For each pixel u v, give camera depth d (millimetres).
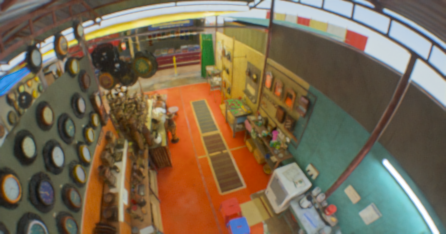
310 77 2136
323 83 1929
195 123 4849
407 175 890
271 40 2800
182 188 3197
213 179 3409
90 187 1530
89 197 1434
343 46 1461
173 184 3255
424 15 335
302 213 2077
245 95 4172
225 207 2520
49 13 1172
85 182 1421
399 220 889
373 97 1257
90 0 1628
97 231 1210
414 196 765
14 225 281
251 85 3950
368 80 1275
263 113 3690
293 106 2601
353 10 1137
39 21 1226
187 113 5228
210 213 2805
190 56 8363
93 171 1717
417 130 803
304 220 1985
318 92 2025
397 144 1031
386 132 1156
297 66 2338
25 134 624
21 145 549
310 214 2041
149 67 2584
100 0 1751
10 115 1613
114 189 1869
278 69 2796
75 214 1045
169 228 2503
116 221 1521
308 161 2468
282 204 2469
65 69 1912
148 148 3027
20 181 490
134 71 2697
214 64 6718
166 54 7940
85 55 1810
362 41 5217
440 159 547
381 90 1147
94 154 1807
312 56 1988
